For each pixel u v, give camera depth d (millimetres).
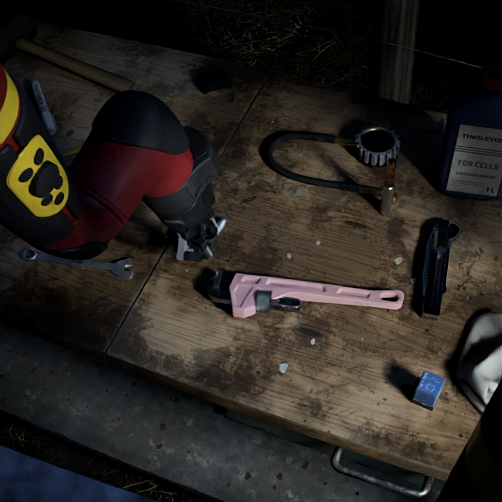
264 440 1563
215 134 1295
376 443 956
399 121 1299
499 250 1129
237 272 1124
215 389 1012
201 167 931
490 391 960
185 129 950
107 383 1654
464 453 525
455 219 1167
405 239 1148
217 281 1089
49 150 635
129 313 1089
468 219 1166
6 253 1161
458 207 1181
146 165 829
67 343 1077
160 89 1370
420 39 2667
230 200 1206
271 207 1195
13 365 1687
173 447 1560
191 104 1343
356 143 1240
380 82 1471
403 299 1085
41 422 1601
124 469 1829
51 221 693
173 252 1032
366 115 1310
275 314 1079
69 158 1277
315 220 1176
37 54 1406
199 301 1096
